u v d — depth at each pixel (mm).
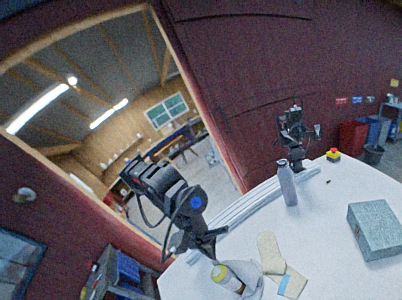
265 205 712
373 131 1801
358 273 553
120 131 1414
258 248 617
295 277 553
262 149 1380
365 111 1780
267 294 548
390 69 1100
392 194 693
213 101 658
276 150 1506
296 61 666
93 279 590
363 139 1834
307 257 589
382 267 554
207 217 1814
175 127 2724
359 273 552
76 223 373
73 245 403
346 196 697
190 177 2405
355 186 723
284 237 630
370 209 545
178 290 582
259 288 546
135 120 1548
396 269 548
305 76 861
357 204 558
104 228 623
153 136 2368
